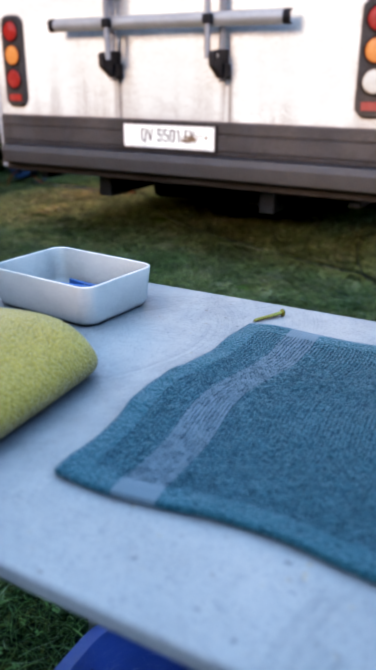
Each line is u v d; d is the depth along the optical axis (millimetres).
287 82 2812
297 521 361
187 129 3092
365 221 4149
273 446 436
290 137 2871
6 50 3463
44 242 3645
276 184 2922
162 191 3832
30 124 3562
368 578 322
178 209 4481
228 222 4192
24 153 3574
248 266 3234
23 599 1178
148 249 3501
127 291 680
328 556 334
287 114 2859
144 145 3237
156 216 4360
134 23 2946
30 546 349
